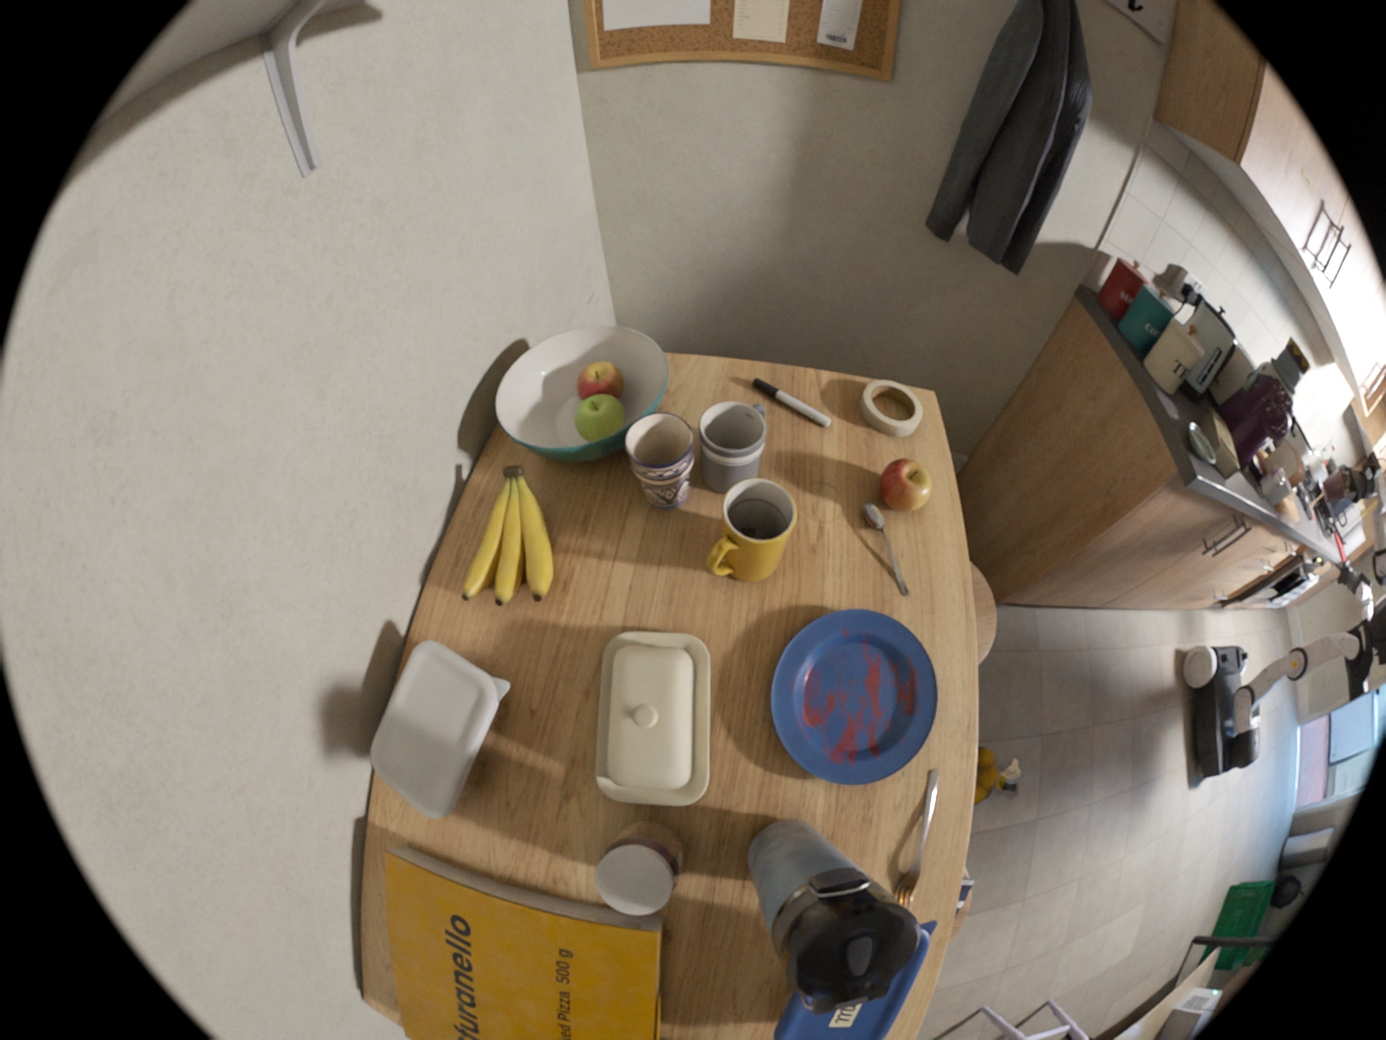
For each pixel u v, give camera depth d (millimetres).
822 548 514
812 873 192
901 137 563
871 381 668
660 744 349
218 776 134
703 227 853
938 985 540
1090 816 746
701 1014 224
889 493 509
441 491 526
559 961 234
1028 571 925
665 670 385
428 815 285
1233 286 351
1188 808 574
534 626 467
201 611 160
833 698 415
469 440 578
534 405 602
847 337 1061
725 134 643
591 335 613
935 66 398
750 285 979
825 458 585
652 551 516
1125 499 577
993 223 559
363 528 379
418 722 338
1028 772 891
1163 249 451
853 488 559
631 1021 195
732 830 352
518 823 347
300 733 258
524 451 600
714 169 719
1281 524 314
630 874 250
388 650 423
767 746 398
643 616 474
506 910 261
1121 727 887
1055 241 619
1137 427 539
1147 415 505
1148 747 809
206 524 170
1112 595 905
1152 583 794
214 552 179
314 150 161
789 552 513
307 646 289
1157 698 901
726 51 467
